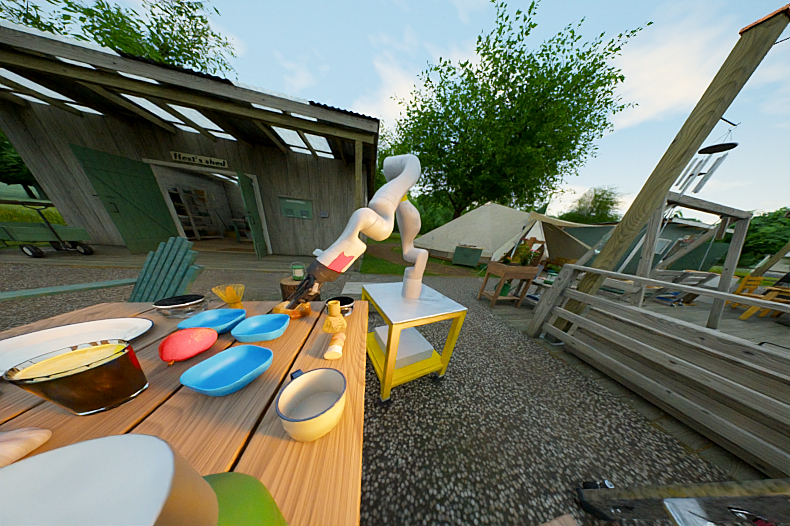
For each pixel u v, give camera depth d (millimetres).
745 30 805
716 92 870
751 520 401
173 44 6721
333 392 303
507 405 940
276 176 3494
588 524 562
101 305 492
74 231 2538
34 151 2714
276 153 3340
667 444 825
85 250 2666
